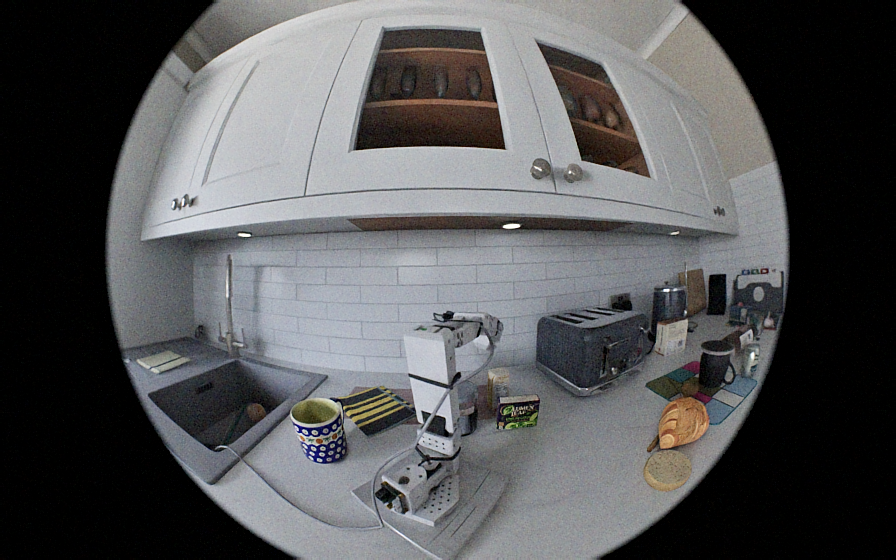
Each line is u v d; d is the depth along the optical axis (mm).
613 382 400
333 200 361
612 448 206
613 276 736
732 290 538
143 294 287
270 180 352
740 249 491
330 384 512
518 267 711
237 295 620
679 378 302
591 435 261
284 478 151
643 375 399
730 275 562
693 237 821
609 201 403
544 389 483
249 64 392
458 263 698
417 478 159
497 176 383
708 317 580
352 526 108
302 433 213
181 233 319
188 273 570
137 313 239
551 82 433
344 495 160
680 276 751
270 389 495
